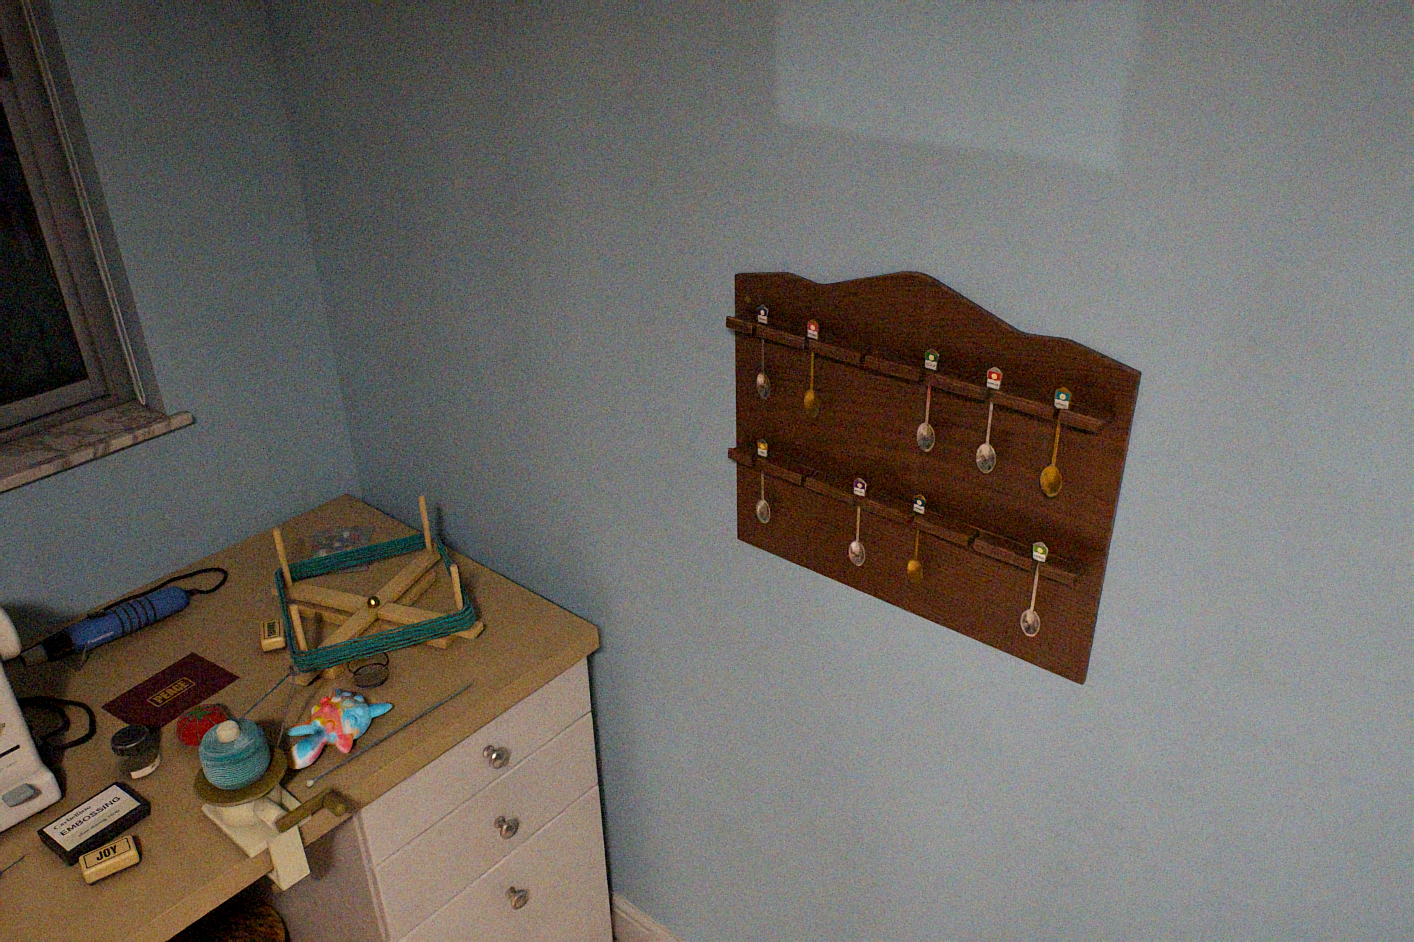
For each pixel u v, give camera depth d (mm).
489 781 1553
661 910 1919
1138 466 1017
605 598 1664
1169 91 877
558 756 1658
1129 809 1174
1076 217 965
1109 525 1050
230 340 1769
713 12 1131
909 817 1407
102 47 1502
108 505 1697
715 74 1160
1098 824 1210
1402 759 960
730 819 1672
